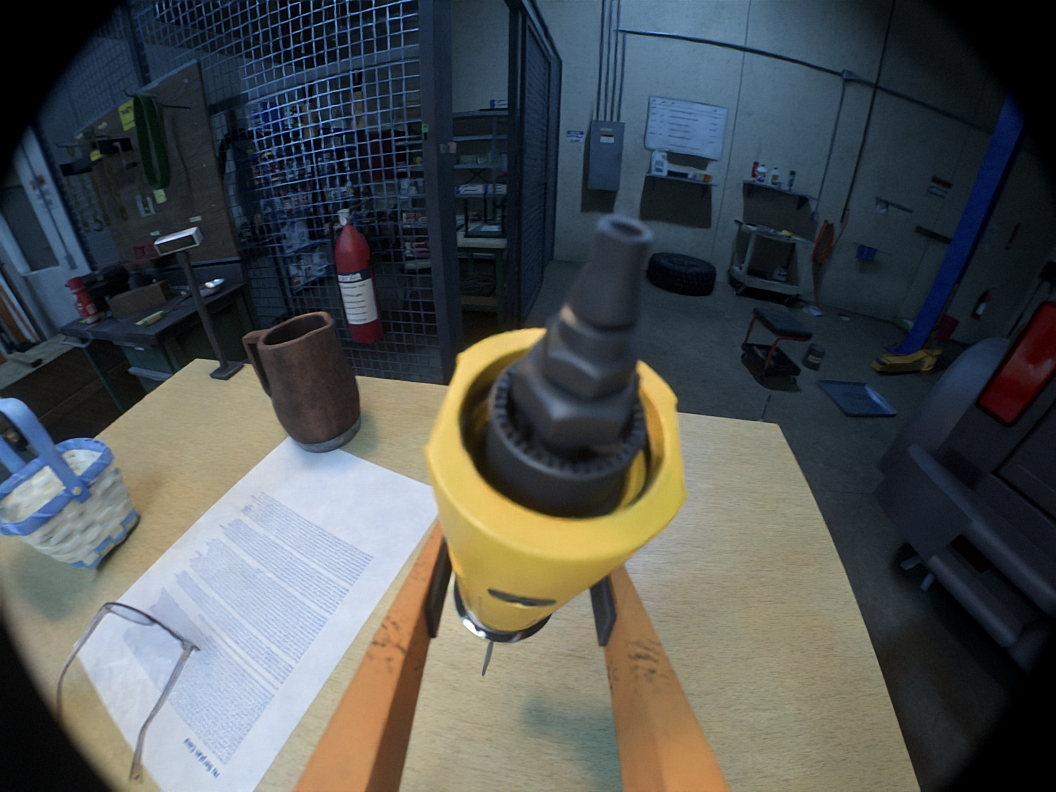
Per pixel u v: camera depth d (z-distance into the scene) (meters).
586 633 0.302
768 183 3.373
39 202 1.243
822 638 0.270
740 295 3.803
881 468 0.893
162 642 0.233
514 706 0.247
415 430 0.529
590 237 4.255
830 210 3.323
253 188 2.670
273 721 0.207
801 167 3.149
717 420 0.563
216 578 0.305
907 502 0.679
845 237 3.444
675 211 3.850
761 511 0.412
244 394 0.589
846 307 3.942
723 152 3.310
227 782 0.159
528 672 0.272
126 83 1.350
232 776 0.164
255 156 2.475
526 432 0.057
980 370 0.652
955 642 0.787
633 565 0.361
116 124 0.869
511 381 0.051
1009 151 1.428
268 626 0.276
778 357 2.433
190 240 0.475
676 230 3.982
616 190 3.744
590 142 3.473
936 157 2.505
